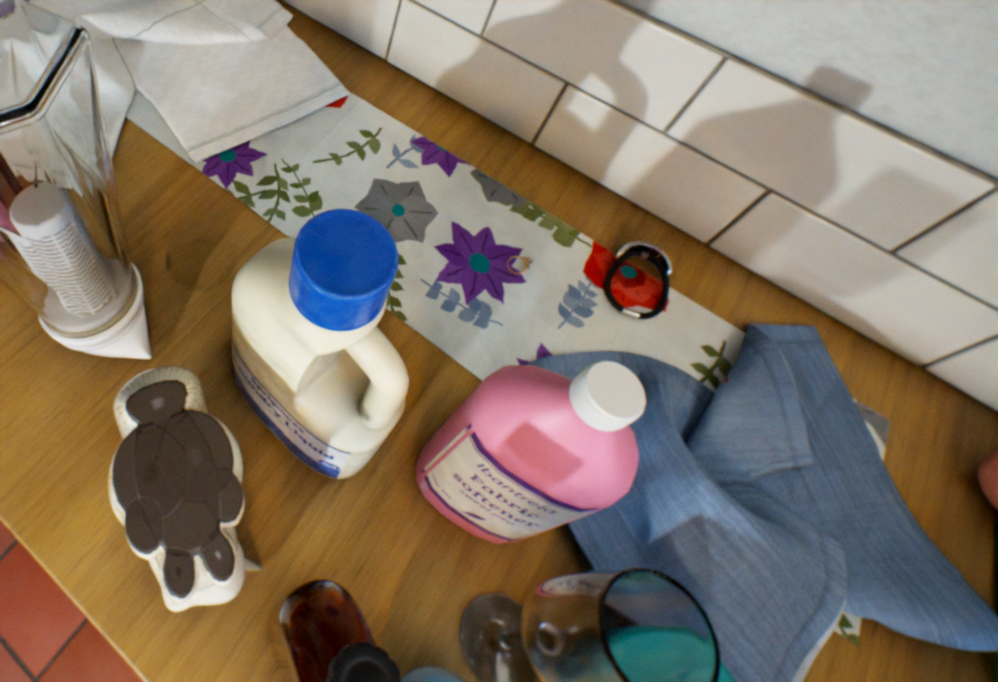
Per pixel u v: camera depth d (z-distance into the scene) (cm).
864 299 59.6
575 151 70.2
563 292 62.9
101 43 77.3
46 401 54.1
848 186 54.4
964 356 57.0
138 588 46.9
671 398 53.9
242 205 66.7
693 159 61.9
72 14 81.2
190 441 38.9
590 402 31.9
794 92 52.6
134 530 36.2
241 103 74.0
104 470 51.3
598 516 51.1
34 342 57.0
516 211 68.2
